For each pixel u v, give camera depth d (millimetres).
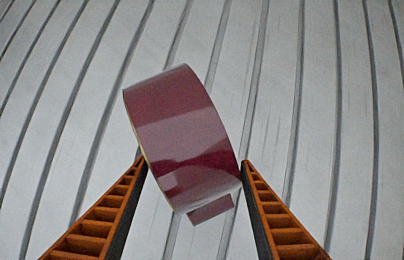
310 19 340
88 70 321
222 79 310
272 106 297
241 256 244
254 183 136
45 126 297
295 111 307
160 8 352
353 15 344
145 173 154
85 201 266
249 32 333
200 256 245
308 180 267
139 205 264
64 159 283
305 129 286
